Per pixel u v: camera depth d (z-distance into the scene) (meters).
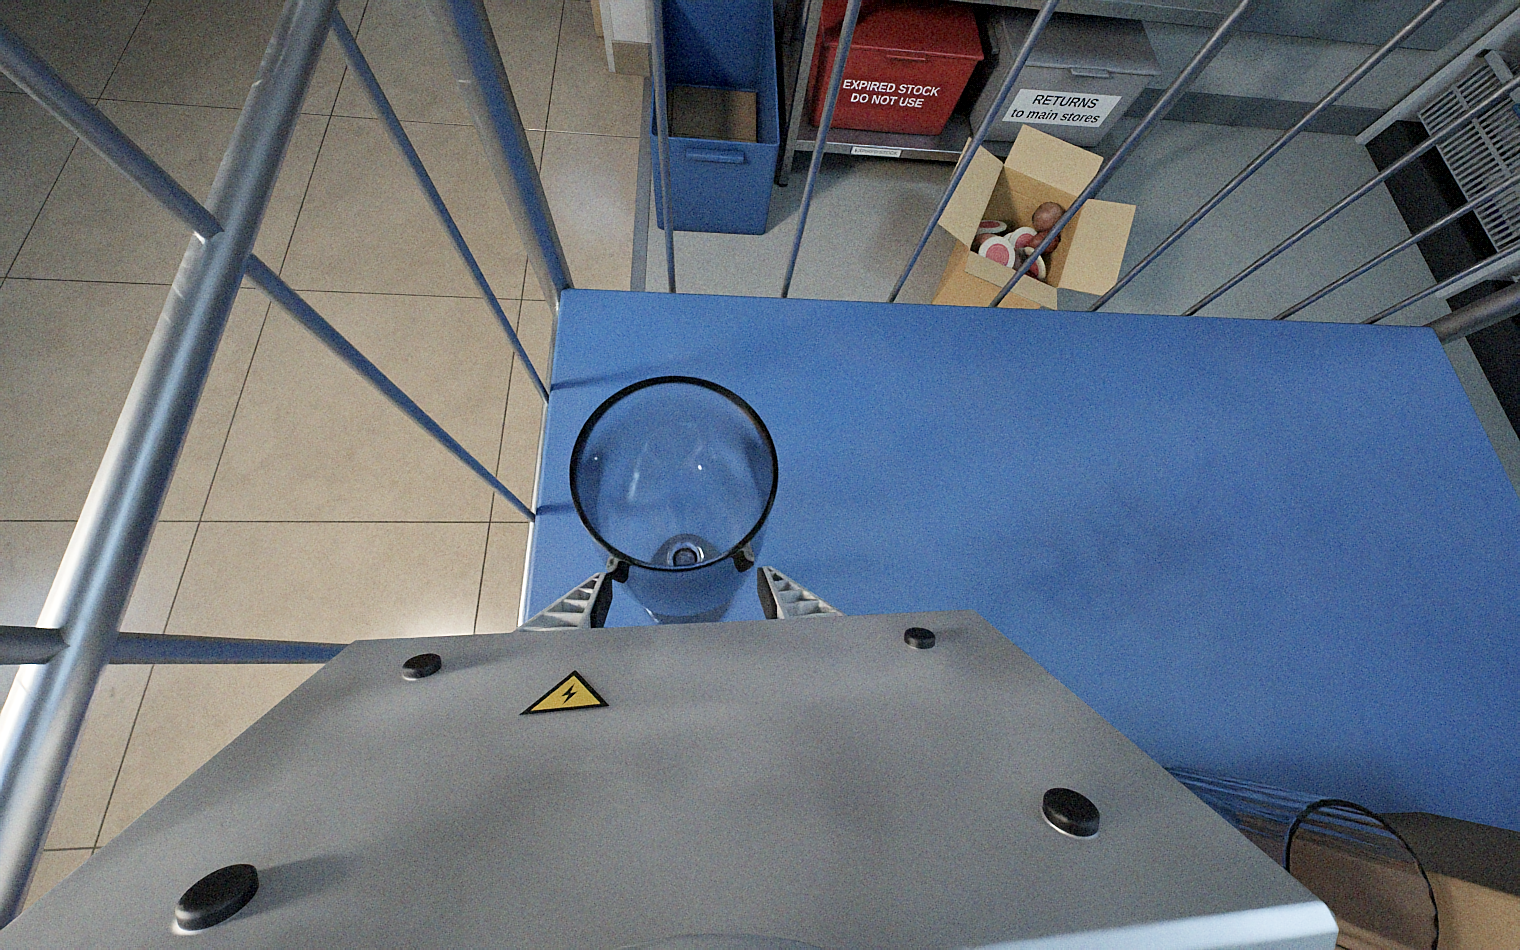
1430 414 0.443
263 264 0.133
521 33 1.781
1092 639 0.354
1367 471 0.418
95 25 1.618
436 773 0.074
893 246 1.640
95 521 0.098
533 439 1.328
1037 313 0.438
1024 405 0.408
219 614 1.135
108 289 1.348
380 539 1.216
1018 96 1.469
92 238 1.389
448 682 0.096
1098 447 0.402
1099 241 1.383
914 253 0.386
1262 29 1.661
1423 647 0.375
